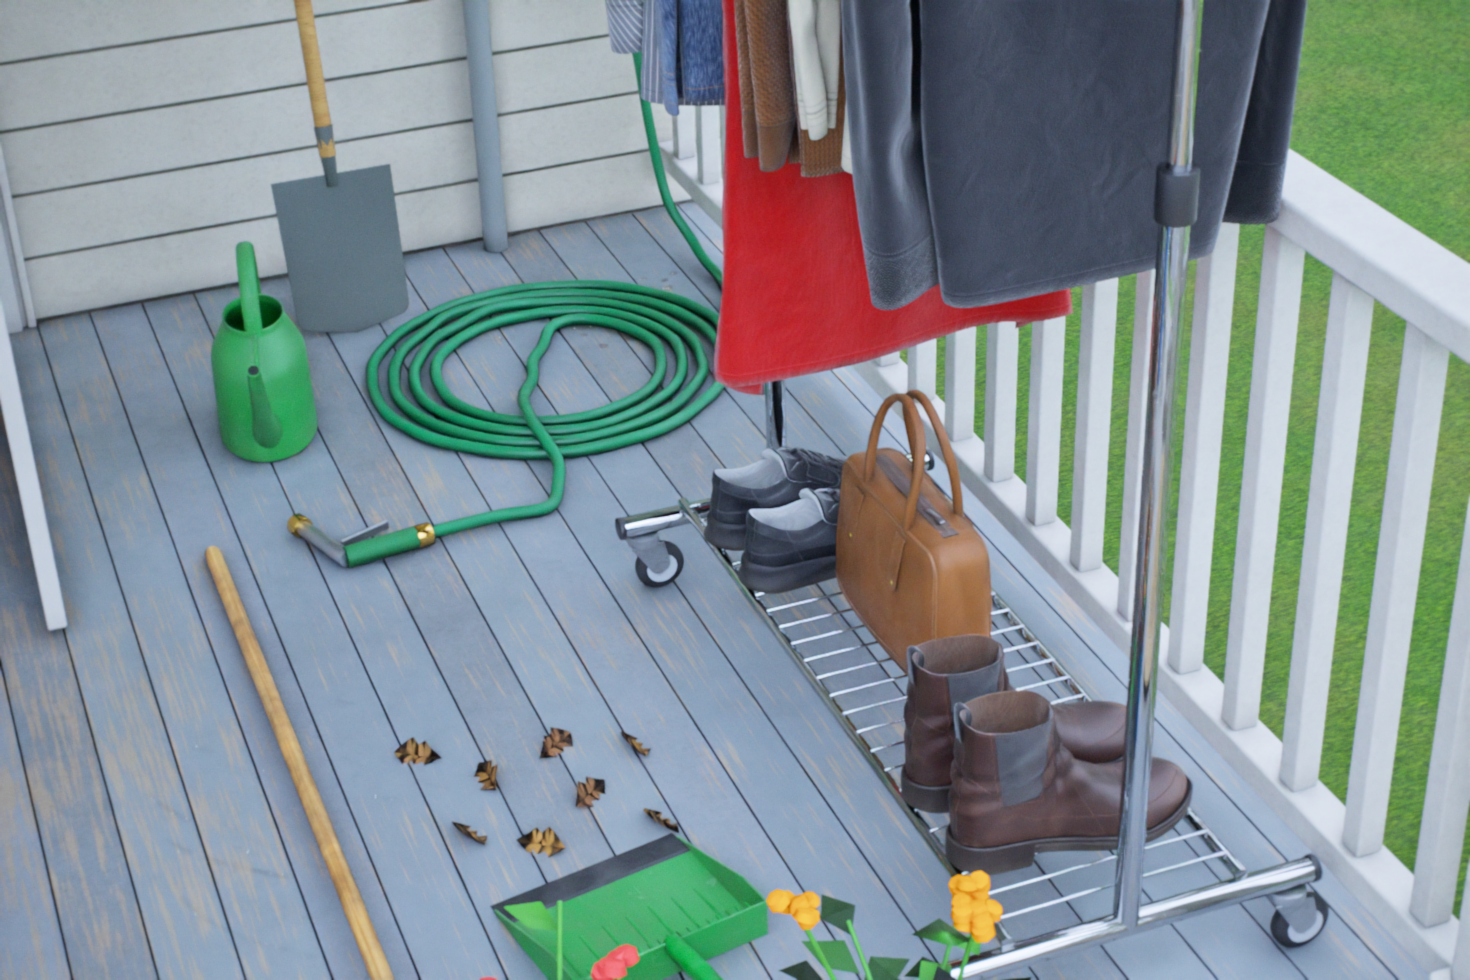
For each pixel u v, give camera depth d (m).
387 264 4.046
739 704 3.111
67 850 2.892
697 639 3.242
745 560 3.083
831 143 2.491
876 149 2.180
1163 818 2.637
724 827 2.895
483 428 3.734
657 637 3.248
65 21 3.904
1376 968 2.653
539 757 3.016
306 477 3.645
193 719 3.115
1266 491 2.653
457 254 4.315
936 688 2.605
